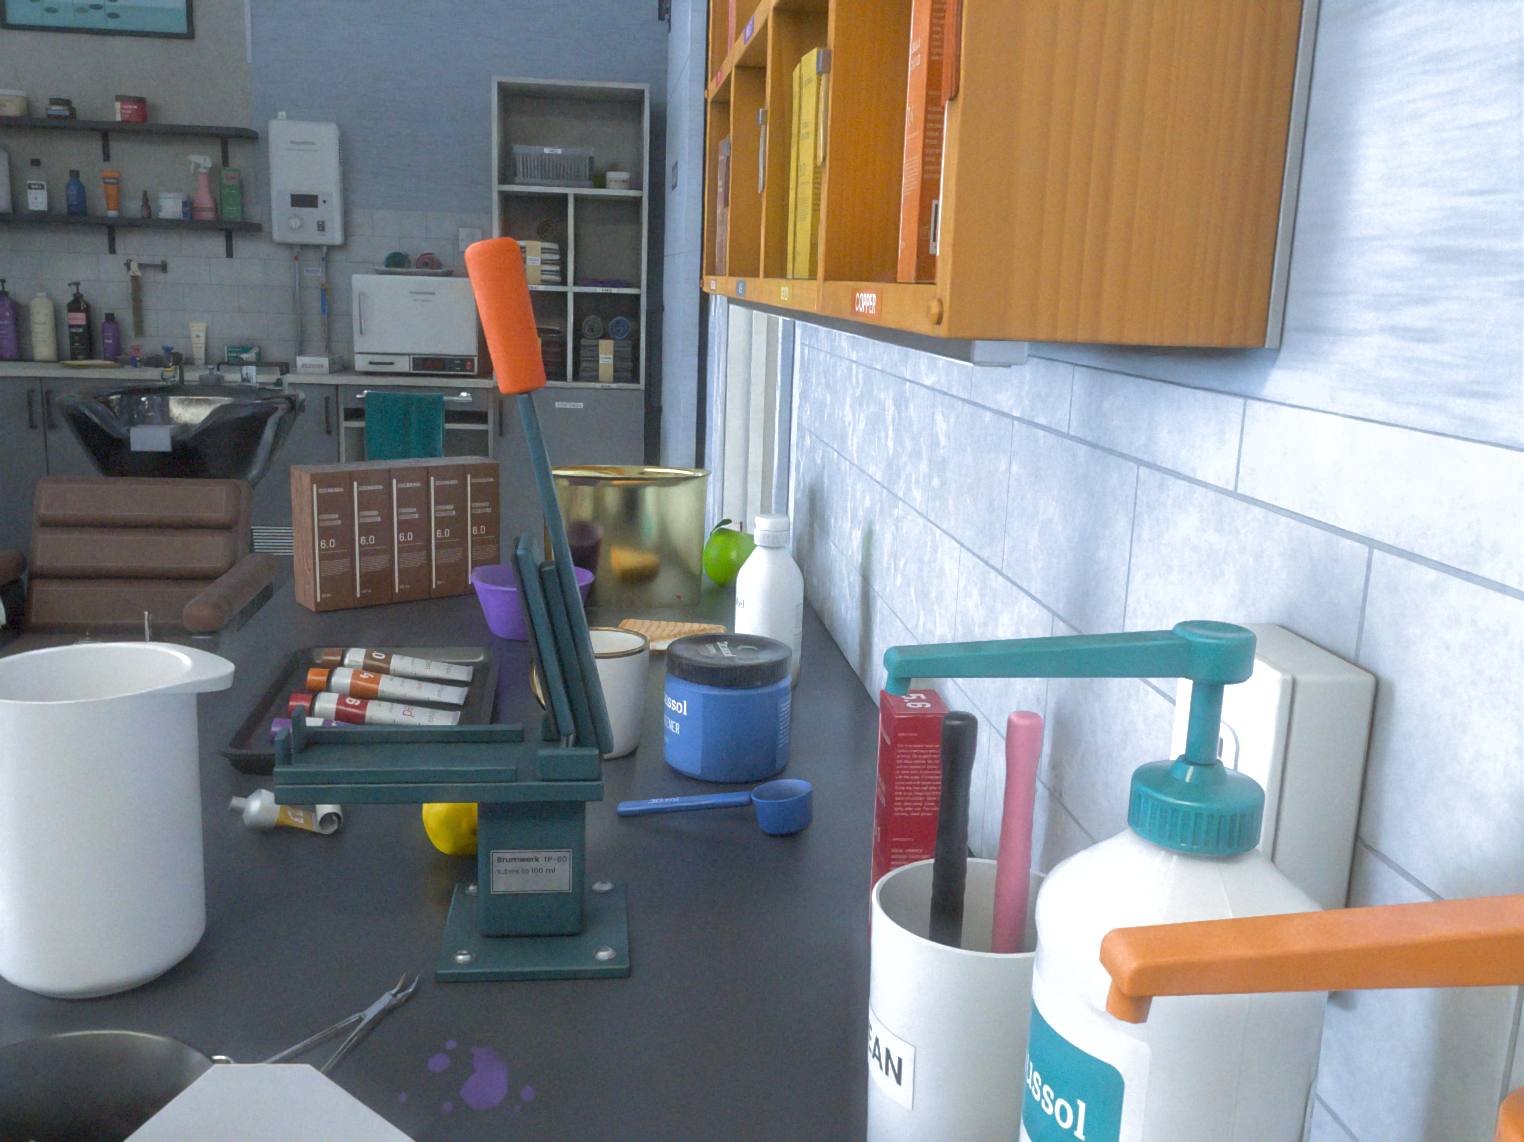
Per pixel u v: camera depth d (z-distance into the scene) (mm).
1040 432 791
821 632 1489
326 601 1496
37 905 678
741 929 806
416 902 825
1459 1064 405
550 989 731
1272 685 445
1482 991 395
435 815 869
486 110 5085
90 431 3245
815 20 1036
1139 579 646
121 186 4992
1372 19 470
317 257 5118
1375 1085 449
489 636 1425
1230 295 522
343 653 1255
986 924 629
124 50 4897
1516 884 381
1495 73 405
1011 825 570
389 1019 696
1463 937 202
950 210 505
